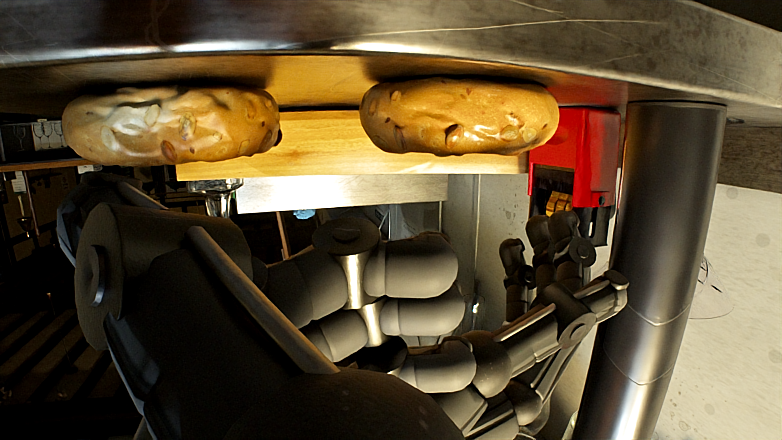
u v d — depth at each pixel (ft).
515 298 0.522
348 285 0.208
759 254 1.027
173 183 18.845
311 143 0.908
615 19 0.352
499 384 0.313
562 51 0.344
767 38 0.428
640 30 0.364
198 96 0.380
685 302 0.578
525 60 0.338
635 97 0.522
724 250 1.142
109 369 10.160
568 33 0.341
